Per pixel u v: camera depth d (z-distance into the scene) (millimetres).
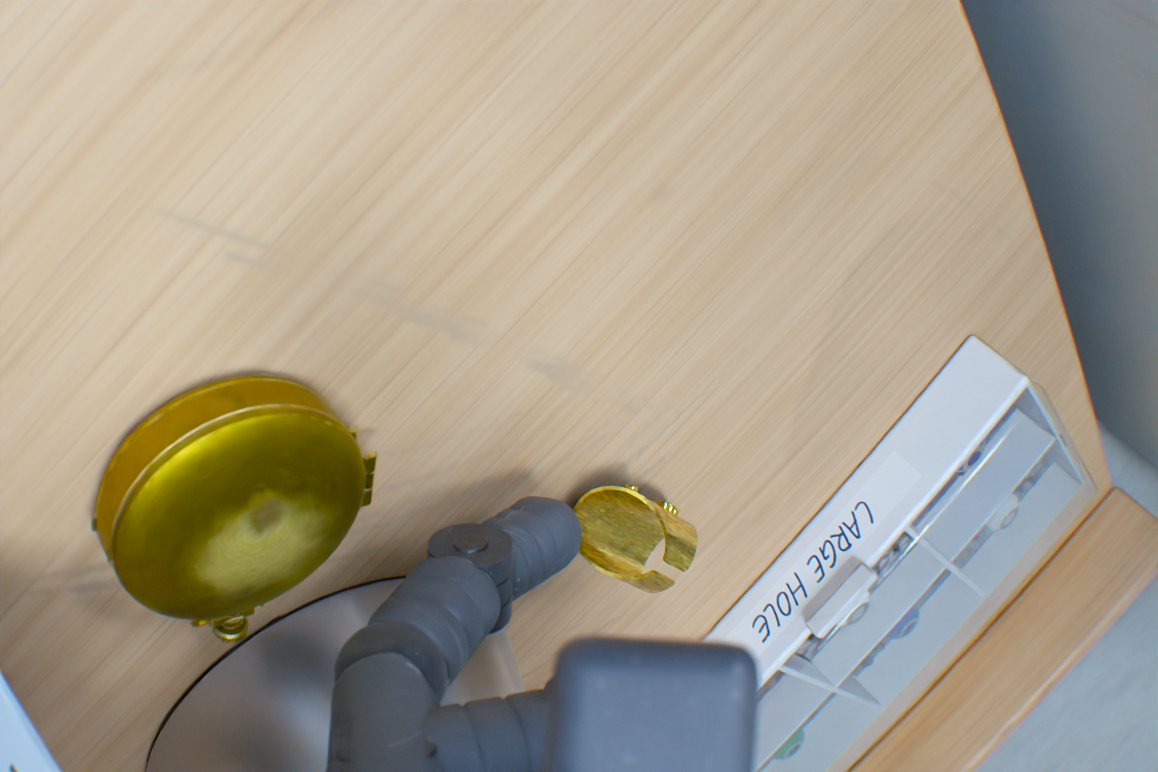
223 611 234
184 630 254
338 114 205
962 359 361
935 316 346
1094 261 402
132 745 266
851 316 321
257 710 256
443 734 193
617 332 273
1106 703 520
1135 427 513
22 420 205
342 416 243
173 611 227
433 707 201
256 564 229
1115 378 484
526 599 313
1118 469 563
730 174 264
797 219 286
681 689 107
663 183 255
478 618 232
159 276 204
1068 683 534
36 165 181
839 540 363
